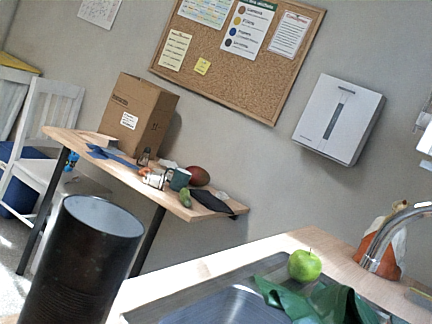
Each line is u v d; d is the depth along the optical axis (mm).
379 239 764
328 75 2221
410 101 2151
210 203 2227
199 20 2717
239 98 2564
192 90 2708
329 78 2218
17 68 3149
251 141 2524
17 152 2719
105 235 533
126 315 772
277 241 1501
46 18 3367
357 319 1035
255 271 1179
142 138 2519
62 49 3268
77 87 2964
